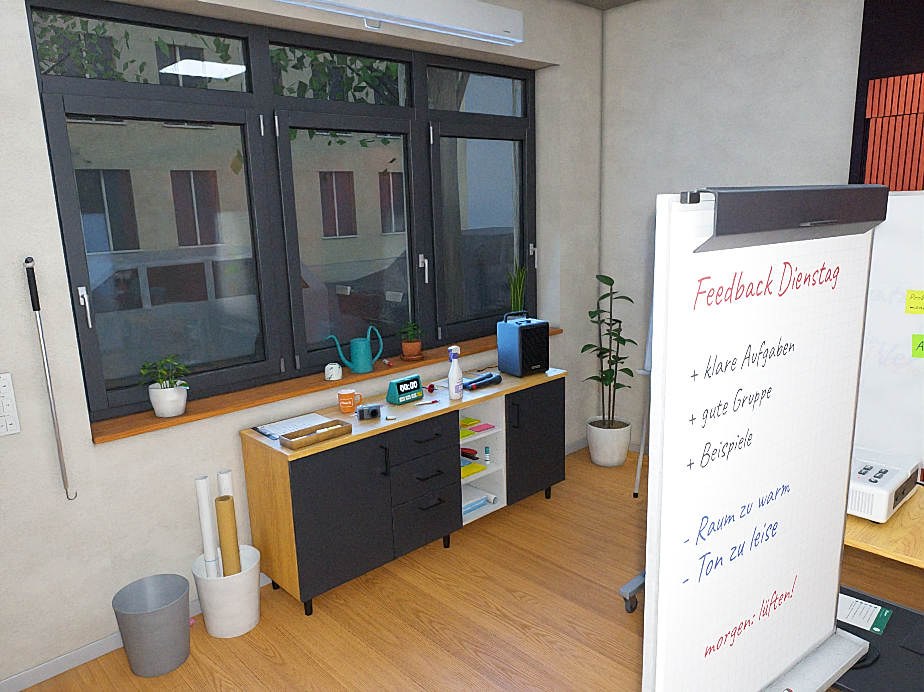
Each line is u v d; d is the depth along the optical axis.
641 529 3.699
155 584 2.822
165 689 2.577
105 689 2.588
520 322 3.852
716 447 1.153
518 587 3.182
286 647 2.801
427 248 3.943
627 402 4.808
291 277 3.344
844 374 1.411
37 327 2.444
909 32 3.157
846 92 3.491
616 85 4.452
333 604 3.093
